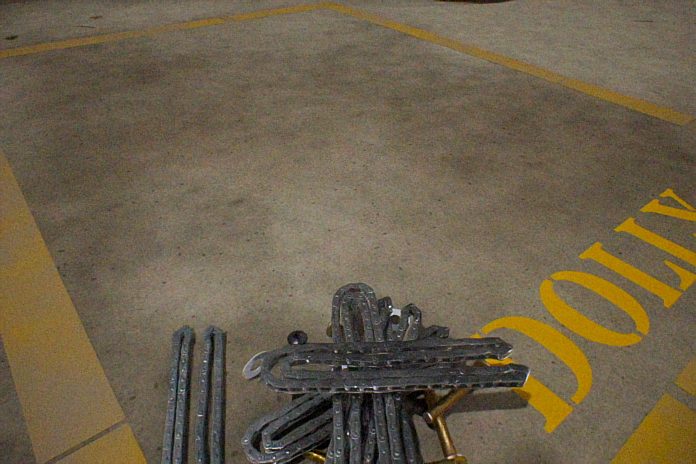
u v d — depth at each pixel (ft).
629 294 1.317
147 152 1.898
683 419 1.009
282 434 0.965
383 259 1.411
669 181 1.824
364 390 0.881
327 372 0.890
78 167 1.792
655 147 2.057
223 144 1.968
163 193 1.663
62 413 0.985
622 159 1.958
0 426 0.960
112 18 3.563
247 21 3.573
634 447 0.957
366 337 1.014
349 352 0.954
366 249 1.446
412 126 2.153
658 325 1.226
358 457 0.792
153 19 3.564
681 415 1.017
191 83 2.516
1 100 2.281
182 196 1.651
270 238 1.477
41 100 2.293
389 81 2.610
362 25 3.558
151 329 1.174
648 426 0.995
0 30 3.240
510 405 1.030
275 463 0.883
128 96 2.356
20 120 2.108
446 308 1.258
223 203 1.623
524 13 4.046
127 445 0.934
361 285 1.152
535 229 1.550
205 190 1.685
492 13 4.006
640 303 1.289
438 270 1.378
